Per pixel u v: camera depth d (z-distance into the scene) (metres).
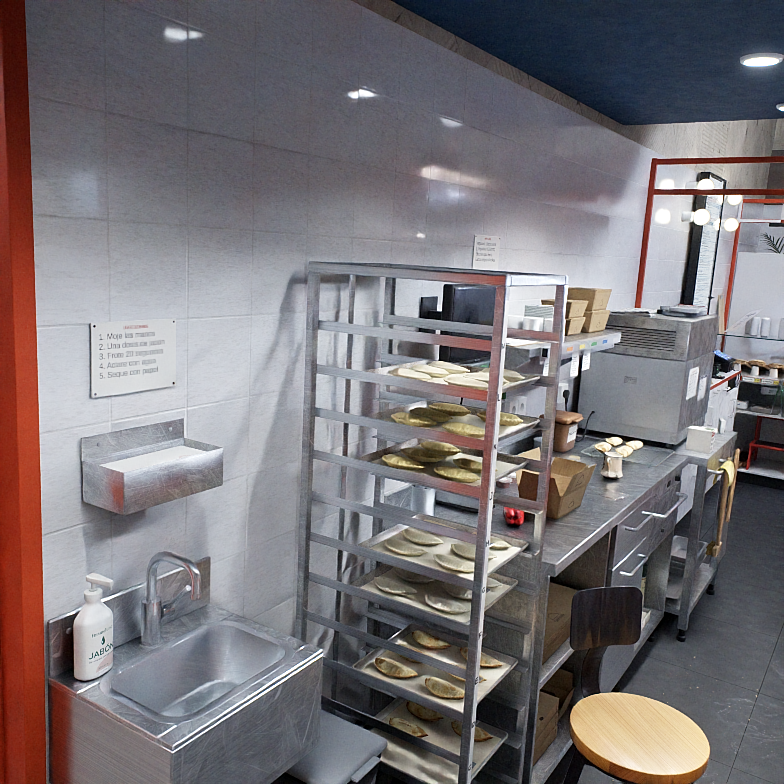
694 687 3.304
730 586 4.366
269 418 1.994
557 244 3.445
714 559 4.199
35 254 1.400
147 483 1.520
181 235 1.670
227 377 1.847
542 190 3.223
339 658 2.439
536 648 2.268
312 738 1.719
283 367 2.011
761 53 2.507
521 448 3.379
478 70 2.635
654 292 4.891
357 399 2.315
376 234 2.274
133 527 1.676
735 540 5.104
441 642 2.248
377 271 1.862
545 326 2.917
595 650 2.104
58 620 1.533
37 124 1.370
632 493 2.911
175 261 1.666
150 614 1.660
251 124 1.795
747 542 5.081
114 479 1.485
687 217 5.145
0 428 1.440
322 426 2.189
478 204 2.774
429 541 2.099
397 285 2.407
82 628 1.514
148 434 1.664
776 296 6.861
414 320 2.242
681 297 5.499
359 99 2.116
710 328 3.871
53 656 1.536
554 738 2.637
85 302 1.498
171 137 1.612
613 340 3.305
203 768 1.432
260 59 1.790
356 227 2.188
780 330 6.342
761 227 7.810
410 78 2.305
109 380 1.560
